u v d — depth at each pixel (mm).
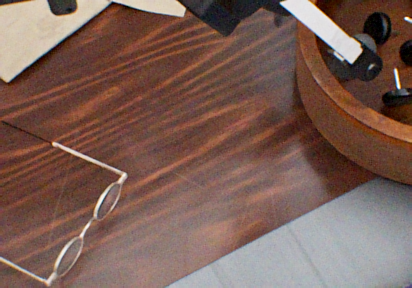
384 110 821
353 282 758
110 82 868
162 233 787
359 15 875
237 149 825
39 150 835
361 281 758
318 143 824
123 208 801
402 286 754
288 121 837
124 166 822
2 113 857
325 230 782
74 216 800
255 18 897
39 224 798
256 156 820
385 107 823
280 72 864
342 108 756
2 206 808
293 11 612
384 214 787
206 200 801
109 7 913
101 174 819
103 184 814
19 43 893
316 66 777
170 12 905
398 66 845
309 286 758
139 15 906
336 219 787
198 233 786
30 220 800
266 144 826
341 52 676
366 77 728
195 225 789
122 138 837
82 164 825
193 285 763
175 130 838
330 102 767
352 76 739
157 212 797
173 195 805
